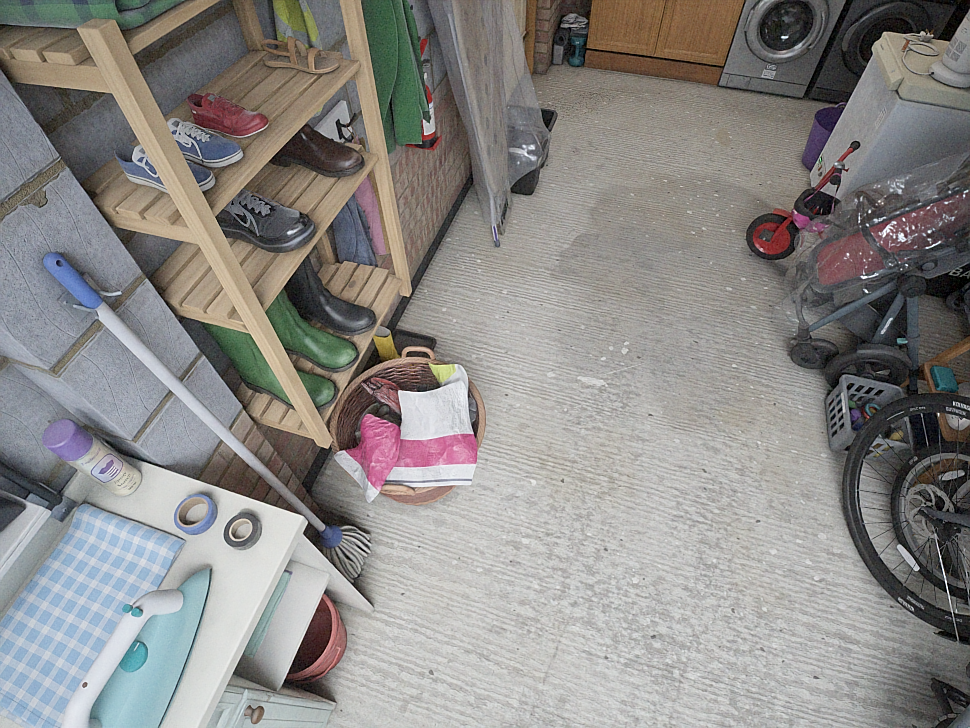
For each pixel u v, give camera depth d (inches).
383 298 60.18
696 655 61.50
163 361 37.77
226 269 31.99
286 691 47.39
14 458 32.29
